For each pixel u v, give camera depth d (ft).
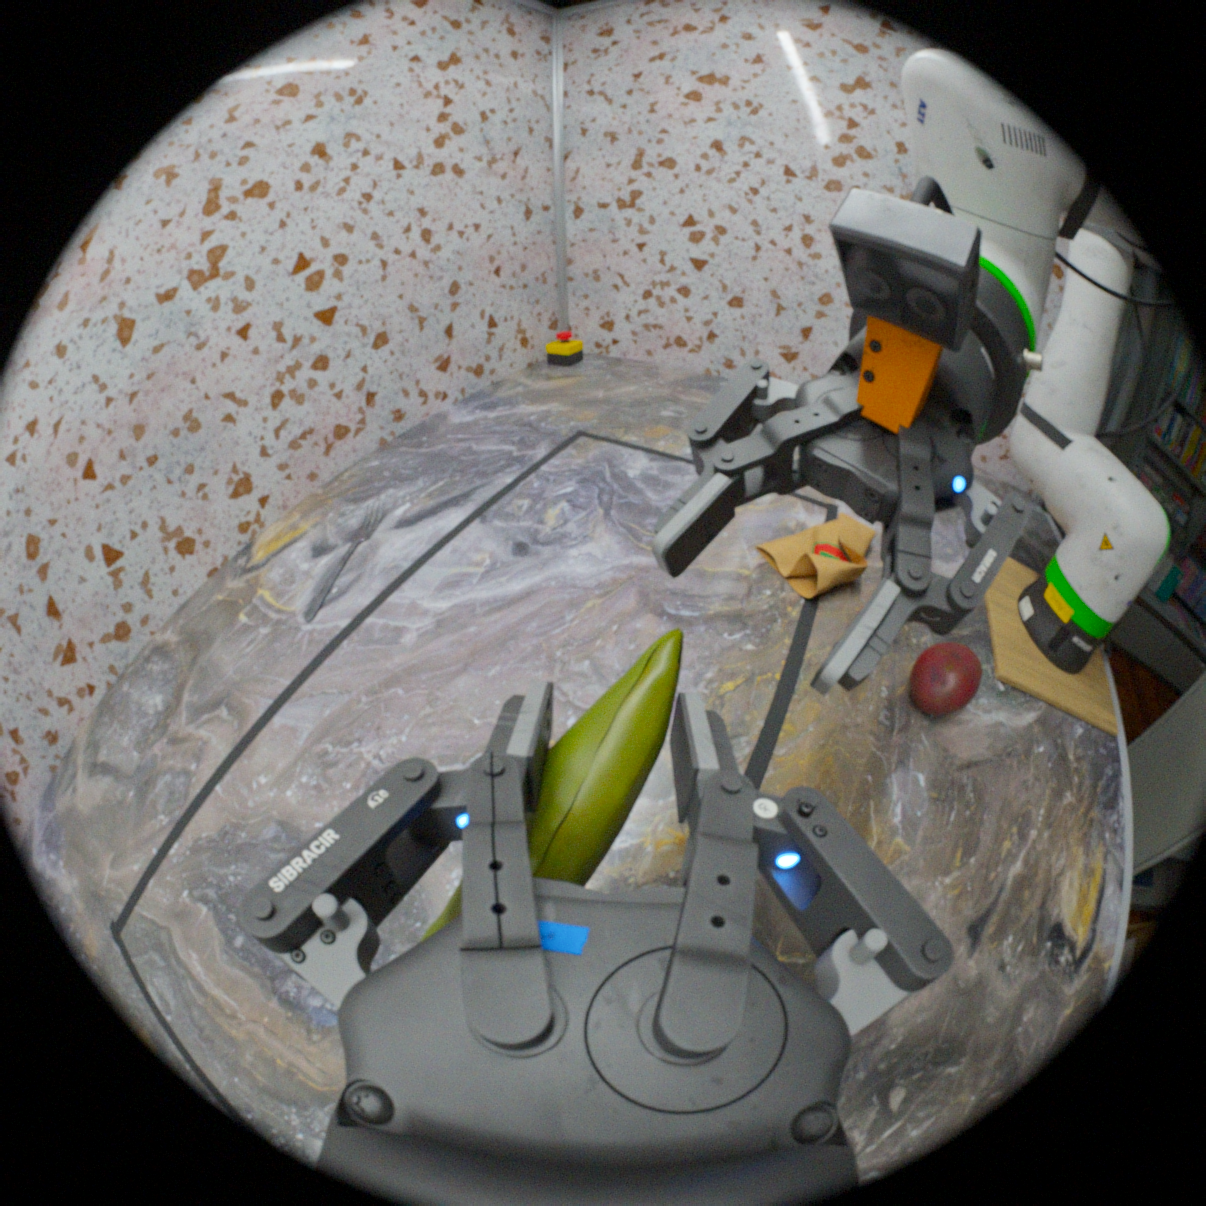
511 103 1.576
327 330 1.670
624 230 2.557
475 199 1.953
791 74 1.096
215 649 1.282
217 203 0.734
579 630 1.379
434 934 0.181
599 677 1.259
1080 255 0.532
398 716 1.153
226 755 0.992
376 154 1.225
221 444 1.417
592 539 1.685
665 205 2.284
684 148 1.879
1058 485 1.068
